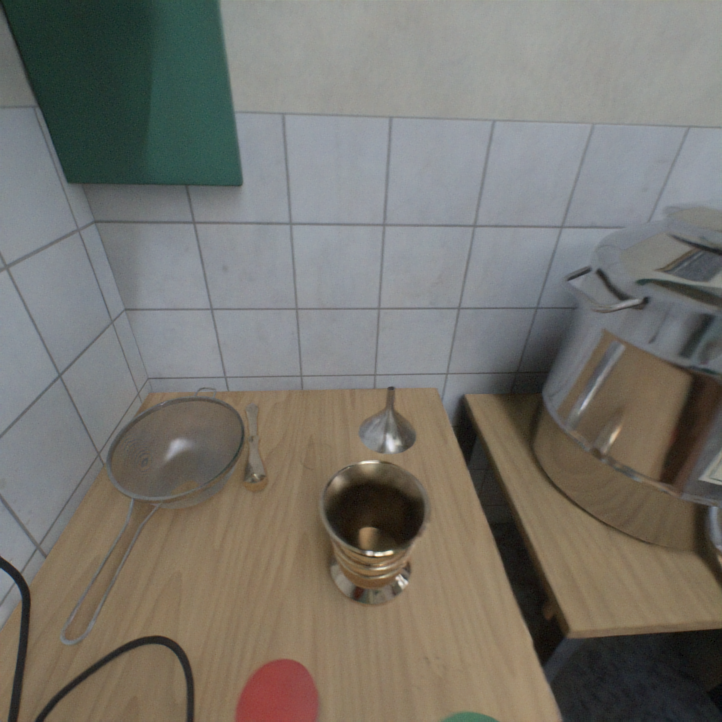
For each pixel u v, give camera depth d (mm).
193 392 764
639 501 512
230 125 511
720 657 762
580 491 571
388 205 615
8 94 445
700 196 640
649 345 438
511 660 410
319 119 545
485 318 741
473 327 750
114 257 631
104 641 414
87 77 473
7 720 360
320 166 578
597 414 517
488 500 1057
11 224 443
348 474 463
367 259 661
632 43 523
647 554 533
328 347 753
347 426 697
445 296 709
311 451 645
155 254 633
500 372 815
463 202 620
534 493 612
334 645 417
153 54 466
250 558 493
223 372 769
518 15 499
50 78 472
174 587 461
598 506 555
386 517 495
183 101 493
